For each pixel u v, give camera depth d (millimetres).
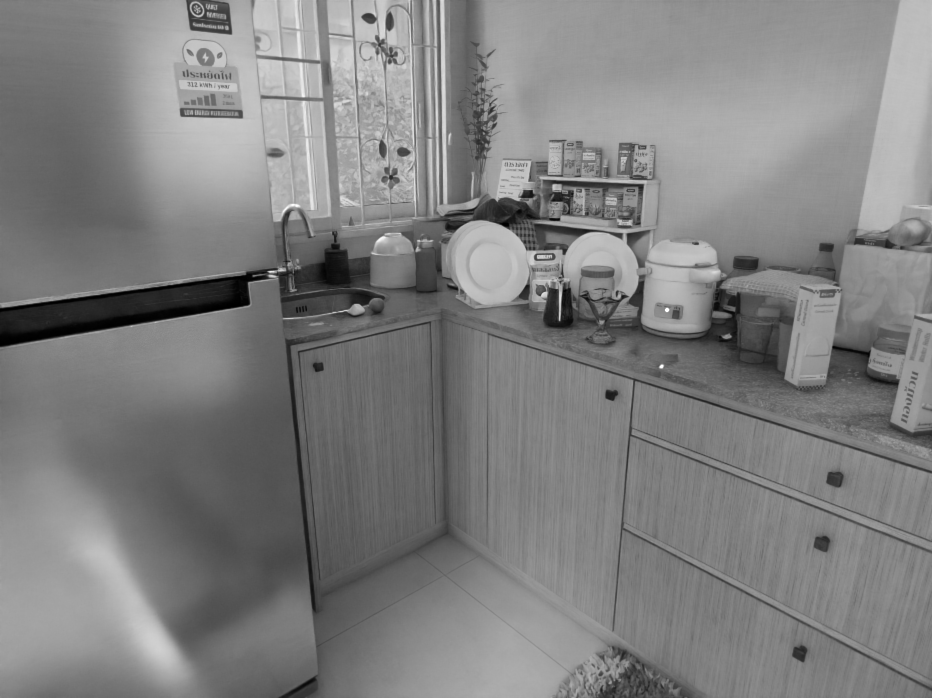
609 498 1546
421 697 1570
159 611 1244
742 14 1675
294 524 1409
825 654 1206
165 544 1220
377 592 1942
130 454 1137
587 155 2070
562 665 1665
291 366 1617
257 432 1295
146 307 1138
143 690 1260
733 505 1290
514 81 2326
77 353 1043
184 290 1175
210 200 1127
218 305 1224
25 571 1067
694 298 1536
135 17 987
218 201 1136
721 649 1387
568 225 2050
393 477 1934
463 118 2308
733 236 1820
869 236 1451
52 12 918
